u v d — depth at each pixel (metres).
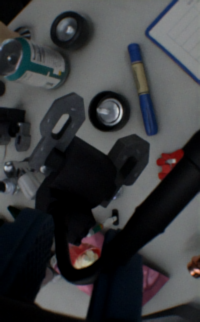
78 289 0.468
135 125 0.399
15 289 0.070
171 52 0.362
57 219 0.131
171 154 0.377
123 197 0.416
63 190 0.153
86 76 0.431
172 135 0.375
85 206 0.163
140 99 0.377
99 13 0.412
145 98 0.373
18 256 0.077
